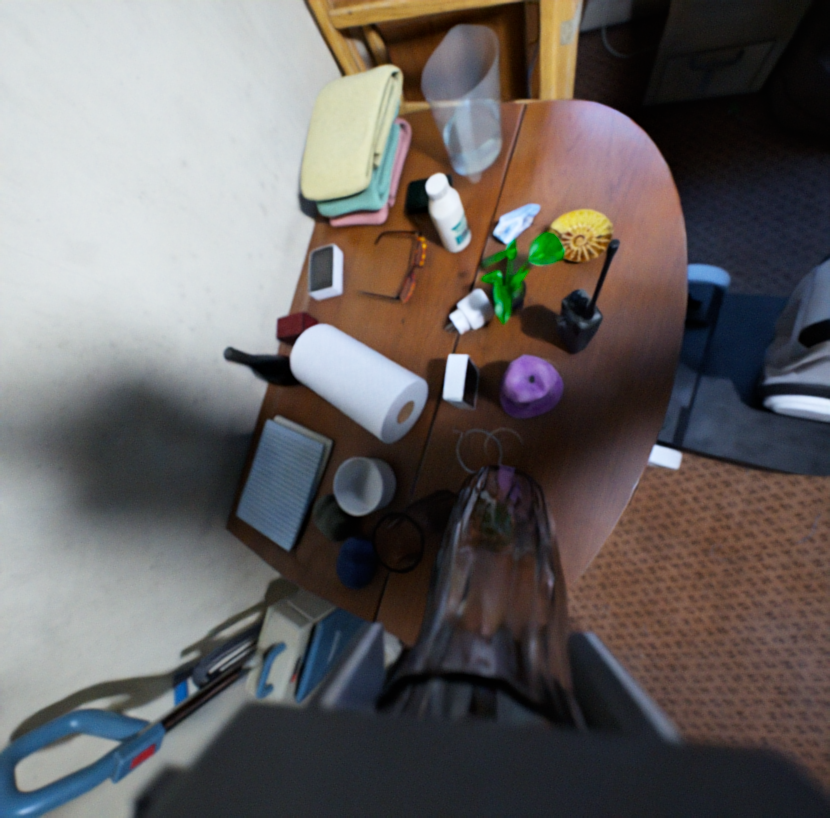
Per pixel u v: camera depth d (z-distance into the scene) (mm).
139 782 669
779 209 984
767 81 1033
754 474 937
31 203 397
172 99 490
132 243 492
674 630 967
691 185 1083
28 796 413
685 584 969
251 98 588
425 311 605
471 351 560
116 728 515
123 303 501
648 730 63
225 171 581
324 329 571
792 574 882
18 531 463
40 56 375
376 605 576
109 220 463
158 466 611
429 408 579
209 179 562
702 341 869
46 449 467
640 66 1191
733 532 940
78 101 409
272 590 1016
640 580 1014
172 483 644
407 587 557
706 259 1042
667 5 1158
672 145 1119
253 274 681
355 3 609
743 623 910
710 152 1072
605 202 502
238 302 668
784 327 657
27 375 431
